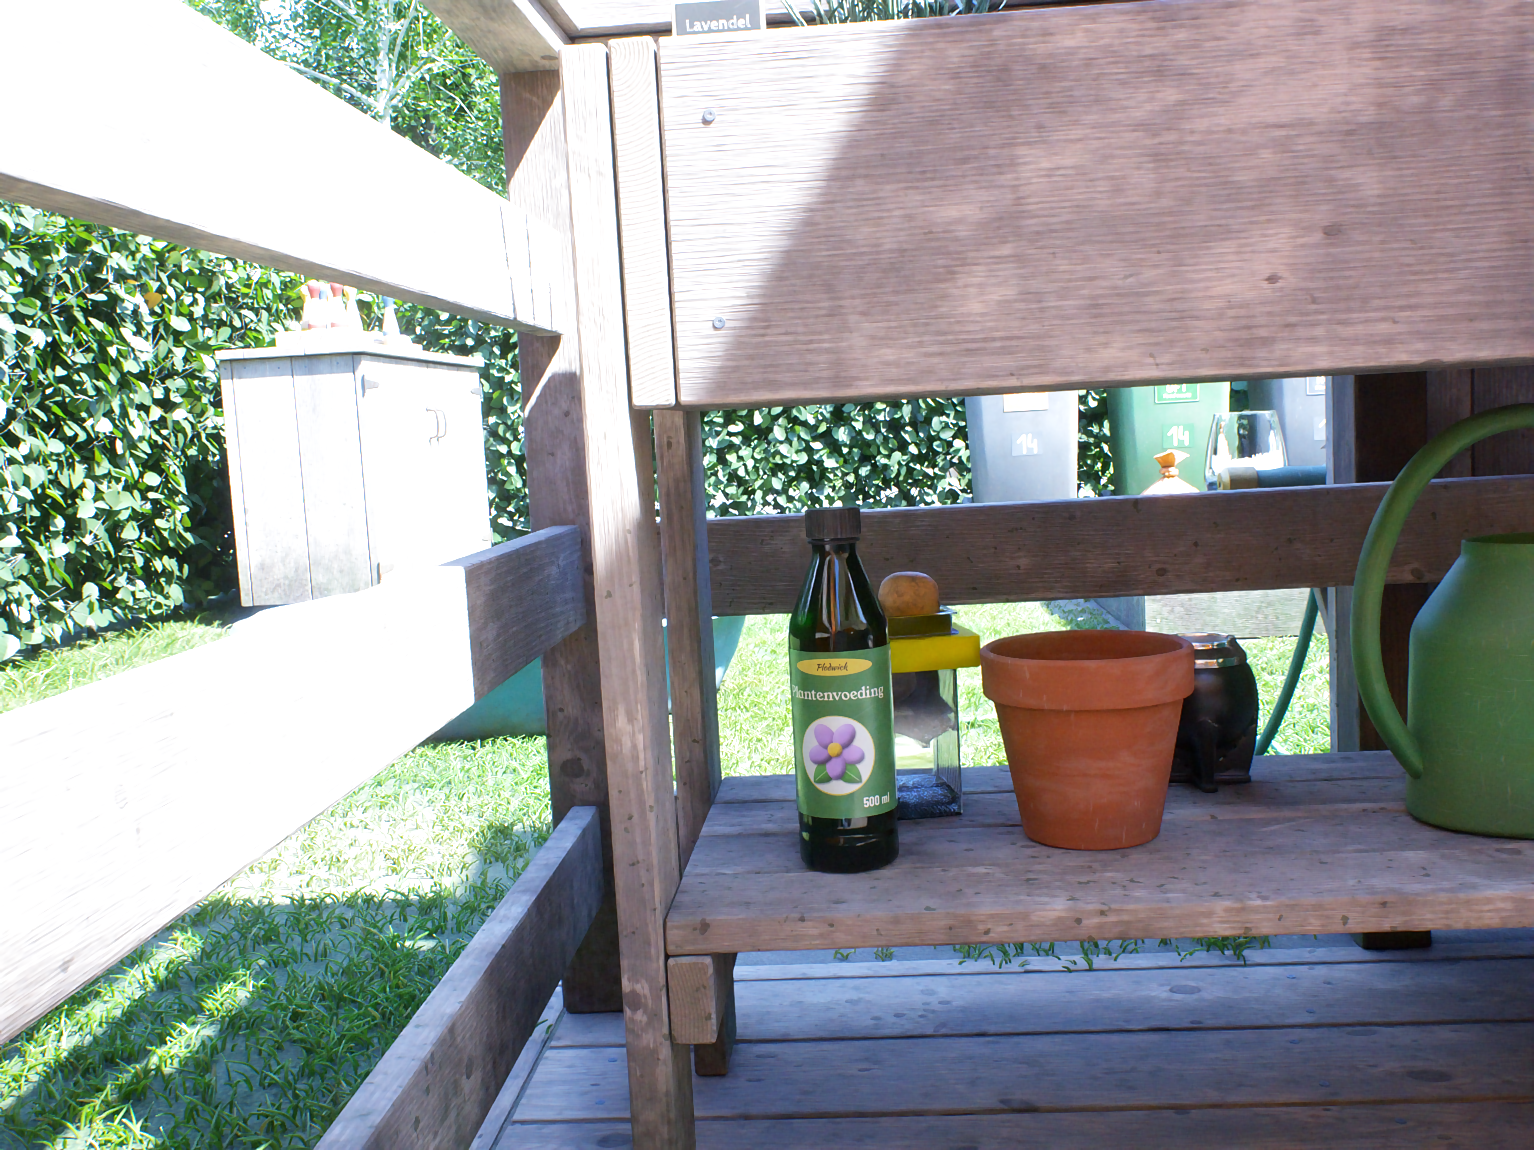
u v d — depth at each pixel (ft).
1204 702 3.912
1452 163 2.909
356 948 5.500
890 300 3.003
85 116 1.757
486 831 6.995
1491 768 3.409
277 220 2.321
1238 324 2.966
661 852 3.220
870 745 3.398
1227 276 2.957
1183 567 4.570
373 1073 2.782
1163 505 4.554
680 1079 3.331
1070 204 2.961
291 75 2.407
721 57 2.972
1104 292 2.975
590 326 3.042
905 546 4.615
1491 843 3.395
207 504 16.448
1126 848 3.509
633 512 3.082
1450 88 2.895
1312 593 6.119
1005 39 2.935
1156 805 3.526
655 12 4.379
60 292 14.087
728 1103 4.081
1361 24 2.892
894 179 2.977
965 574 4.613
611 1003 4.761
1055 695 3.396
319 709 2.395
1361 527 4.525
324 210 2.526
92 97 1.776
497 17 3.858
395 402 16.278
